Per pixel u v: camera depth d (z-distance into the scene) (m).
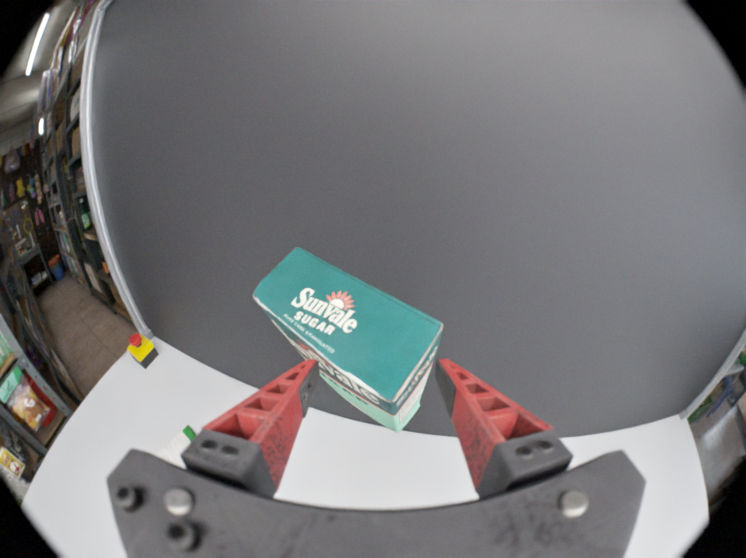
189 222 0.309
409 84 0.174
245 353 0.439
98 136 0.264
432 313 0.288
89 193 0.317
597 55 0.097
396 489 0.341
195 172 0.264
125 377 0.431
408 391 0.106
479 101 0.167
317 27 0.154
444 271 0.258
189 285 0.384
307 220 0.265
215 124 0.225
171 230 0.329
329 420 0.463
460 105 0.174
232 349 0.447
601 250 0.195
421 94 0.177
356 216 0.250
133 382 0.429
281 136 0.222
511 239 0.222
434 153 0.202
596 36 0.084
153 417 0.372
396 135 0.201
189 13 0.137
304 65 0.179
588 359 0.266
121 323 1.581
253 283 0.334
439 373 0.107
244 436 0.064
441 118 0.184
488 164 0.194
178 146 0.248
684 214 0.125
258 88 0.197
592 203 0.177
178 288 0.401
